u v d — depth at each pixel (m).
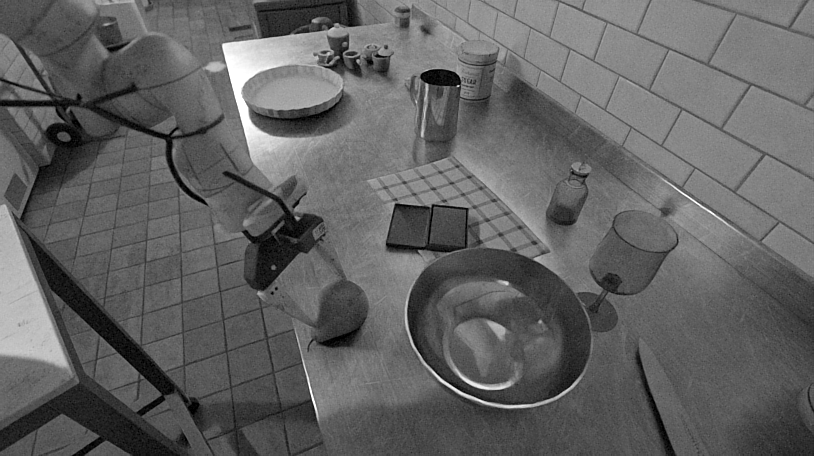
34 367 0.497
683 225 0.736
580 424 0.490
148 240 1.946
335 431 0.482
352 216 0.754
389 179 0.834
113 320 0.969
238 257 1.871
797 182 0.572
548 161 0.889
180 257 1.870
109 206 2.118
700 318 0.601
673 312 0.608
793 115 0.556
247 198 0.439
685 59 0.668
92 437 1.116
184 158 0.407
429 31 1.449
